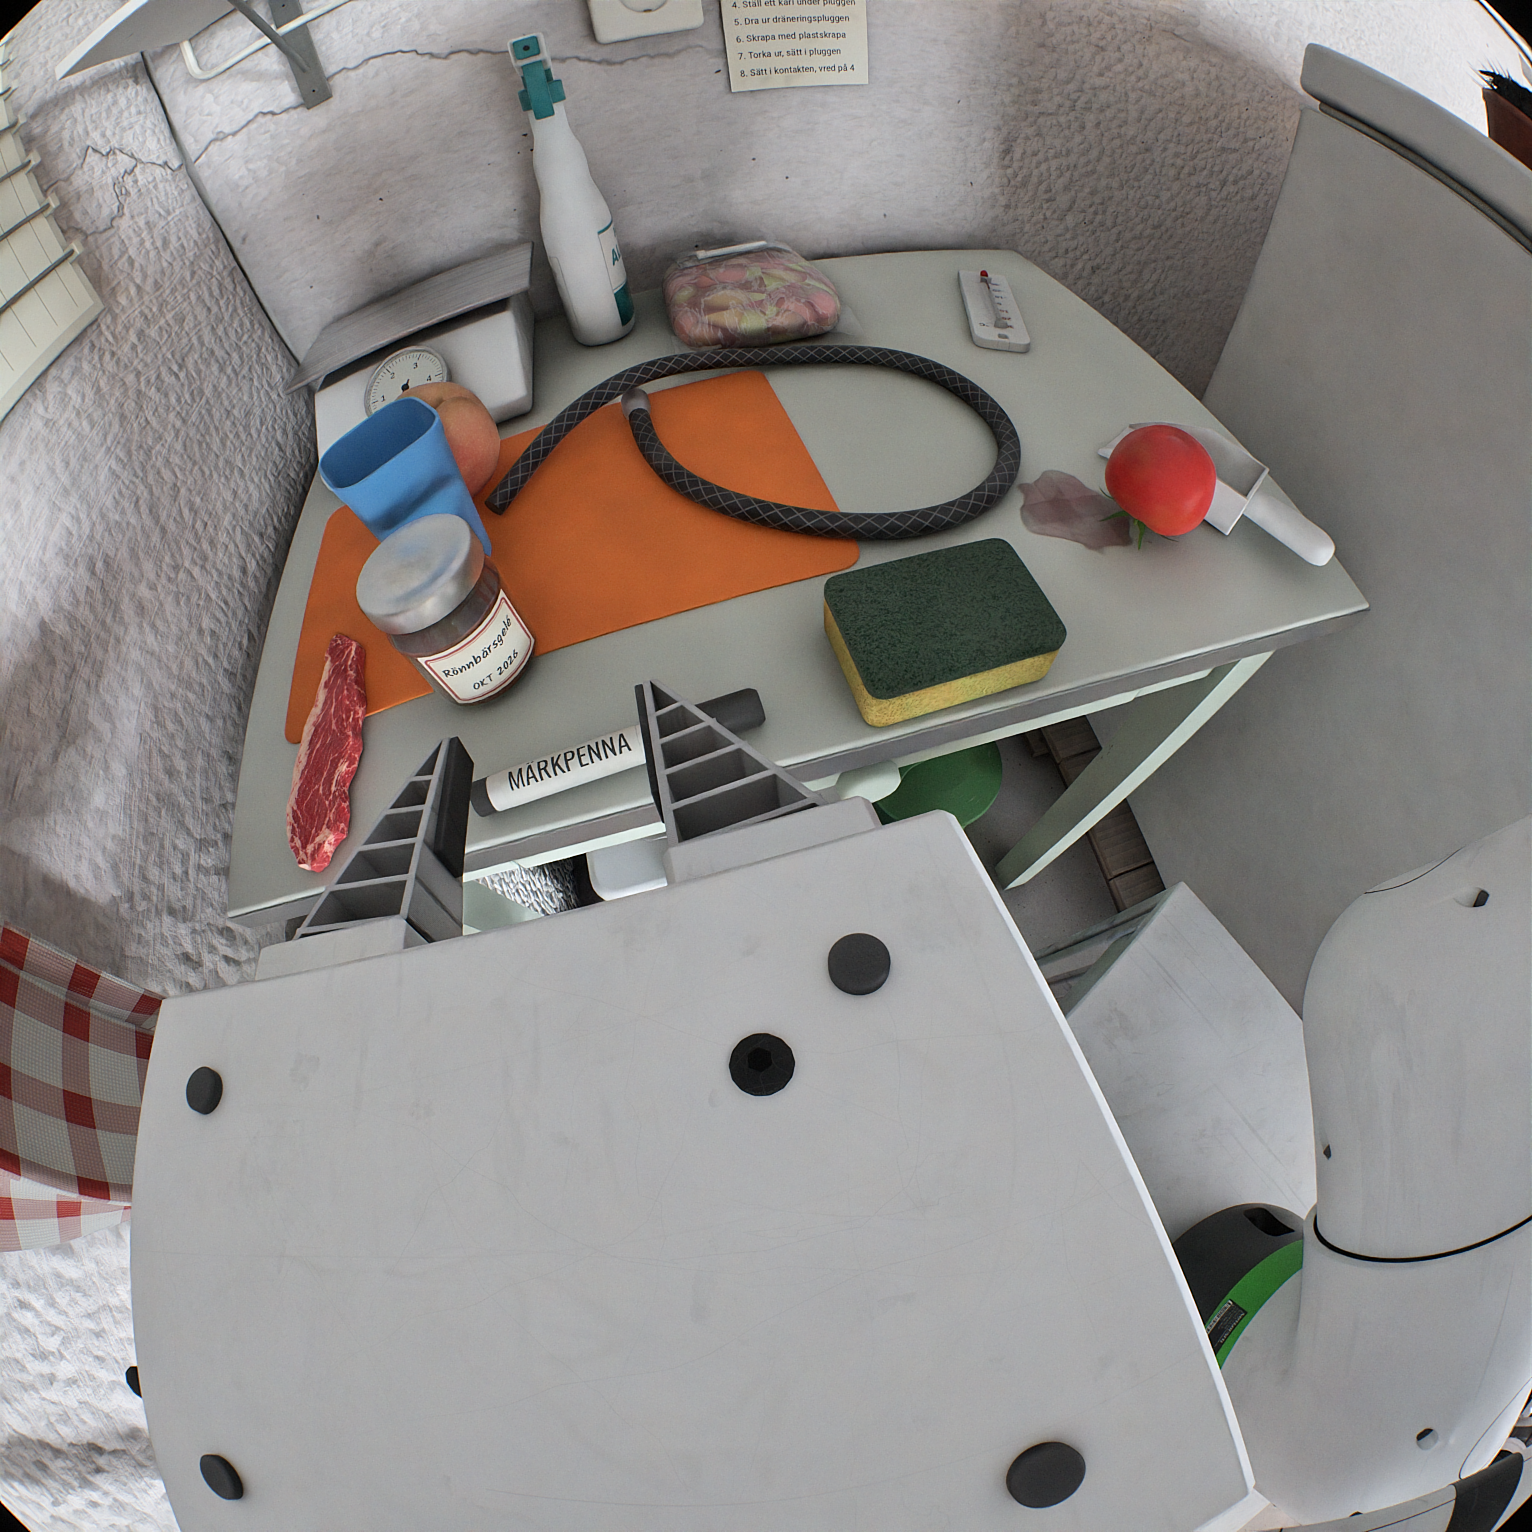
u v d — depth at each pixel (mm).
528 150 343
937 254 486
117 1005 148
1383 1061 121
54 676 182
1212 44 228
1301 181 200
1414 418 225
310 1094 52
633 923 64
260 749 299
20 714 158
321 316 405
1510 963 87
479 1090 52
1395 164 116
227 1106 50
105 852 205
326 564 358
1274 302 295
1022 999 53
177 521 283
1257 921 536
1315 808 433
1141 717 505
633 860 707
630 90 316
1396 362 218
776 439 357
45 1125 87
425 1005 59
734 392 384
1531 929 83
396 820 110
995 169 424
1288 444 351
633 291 499
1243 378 366
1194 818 624
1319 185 188
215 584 323
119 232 161
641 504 341
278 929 332
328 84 211
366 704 299
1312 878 447
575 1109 51
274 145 236
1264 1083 283
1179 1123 283
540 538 338
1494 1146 74
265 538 388
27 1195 75
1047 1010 52
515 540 340
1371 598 322
